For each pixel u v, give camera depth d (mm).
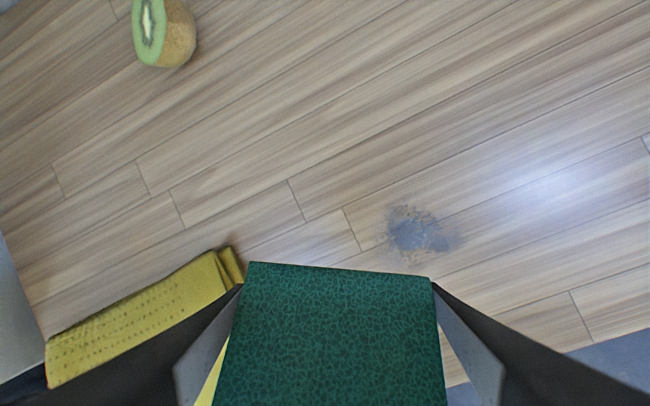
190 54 212
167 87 232
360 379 90
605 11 173
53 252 262
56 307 264
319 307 103
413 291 107
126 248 247
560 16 177
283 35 212
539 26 180
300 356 94
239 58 219
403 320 101
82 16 245
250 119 220
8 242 272
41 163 260
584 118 177
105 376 63
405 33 195
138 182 241
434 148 195
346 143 206
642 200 173
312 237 214
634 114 172
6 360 257
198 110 228
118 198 246
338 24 204
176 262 238
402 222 201
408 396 88
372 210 205
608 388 57
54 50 252
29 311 286
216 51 223
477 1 186
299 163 214
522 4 181
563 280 183
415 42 194
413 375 91
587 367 63
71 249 258
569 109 179
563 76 179
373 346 96
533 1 180
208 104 226
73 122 252
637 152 173
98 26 242
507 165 187
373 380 90
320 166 211
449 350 199
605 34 173
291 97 213
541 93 181
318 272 112
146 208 241
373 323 100
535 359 66
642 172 173
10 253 272
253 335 98
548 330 186
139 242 244
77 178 253
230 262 218
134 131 240
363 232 207
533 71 182
